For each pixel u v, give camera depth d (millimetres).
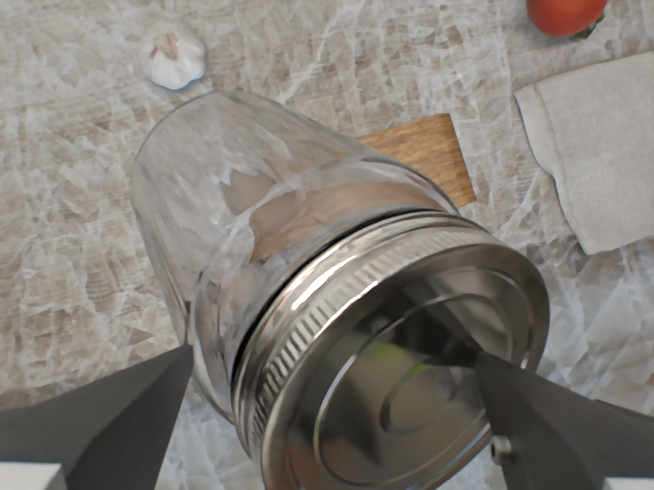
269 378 103
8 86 384
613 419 89
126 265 387
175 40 351
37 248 383
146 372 109
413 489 145
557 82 411
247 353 111
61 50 387
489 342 130
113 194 388
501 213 408
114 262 386
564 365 408
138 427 96
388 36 405
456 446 147
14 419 84
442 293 112
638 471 73
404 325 110
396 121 404
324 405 109
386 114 403
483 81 409
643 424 87
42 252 383
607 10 418
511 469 104
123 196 388
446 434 141
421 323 113
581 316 410
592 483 71
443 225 118
